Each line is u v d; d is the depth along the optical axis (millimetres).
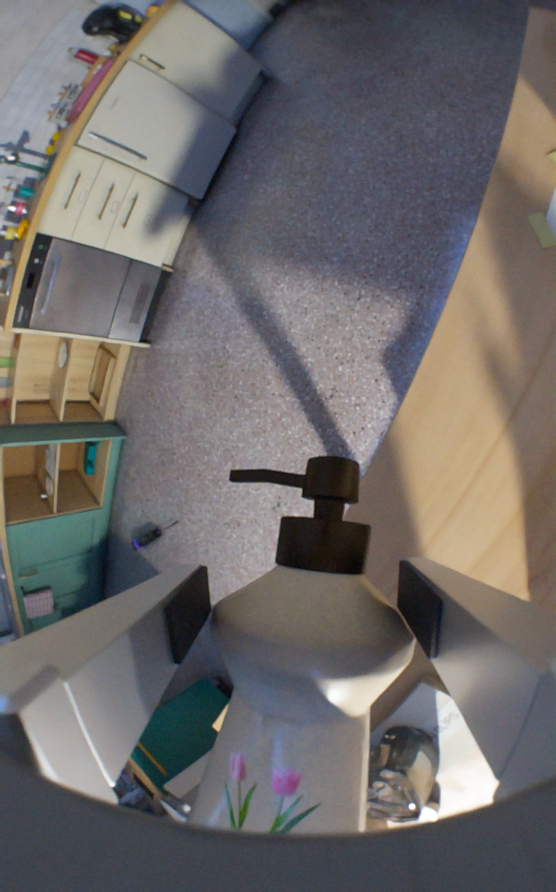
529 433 208
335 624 76
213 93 1105
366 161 1026
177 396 1752
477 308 220
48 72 654
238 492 1544
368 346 1137
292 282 1290
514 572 217
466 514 240
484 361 223
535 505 207
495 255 204
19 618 1859
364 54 872
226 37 839
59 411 1841
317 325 1245
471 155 785
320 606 81
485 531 232
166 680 64
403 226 999
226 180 1463
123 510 2217
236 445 1528
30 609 1896
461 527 243
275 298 1345
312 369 1275
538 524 206
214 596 1719
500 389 218
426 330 1012
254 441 1465
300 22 997
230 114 1270
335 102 1037
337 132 1068
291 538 99
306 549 95
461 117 752
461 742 221
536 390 202
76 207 1090
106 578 2571
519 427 212
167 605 70
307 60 1056
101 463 2127
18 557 1747
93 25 431
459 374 236
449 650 59
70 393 2100
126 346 1993
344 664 68
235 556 1593
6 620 2341
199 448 1676
